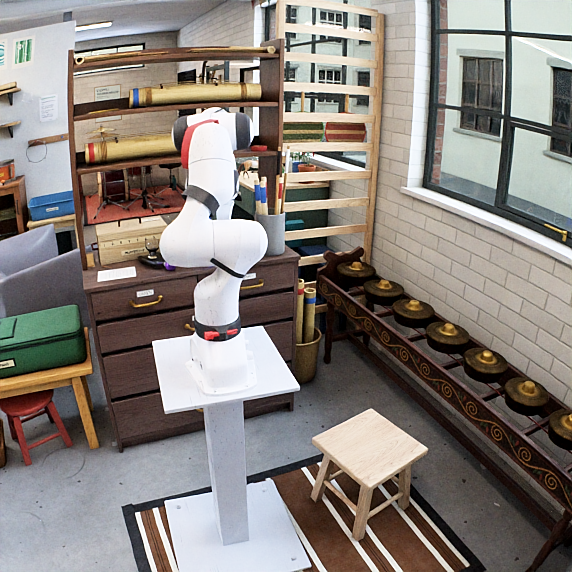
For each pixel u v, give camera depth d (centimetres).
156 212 562.3
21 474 180.8
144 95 162.2
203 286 113.3
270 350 133.0
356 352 280.5
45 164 352.5
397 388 248.4
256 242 107.9
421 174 229.4
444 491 182.7
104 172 541.9
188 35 556.5
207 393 113.3
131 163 166.0
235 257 107.9
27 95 315.4
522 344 178.8
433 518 169.6
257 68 360.8
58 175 362.3
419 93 207.1
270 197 203.9
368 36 209.1
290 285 197.3
